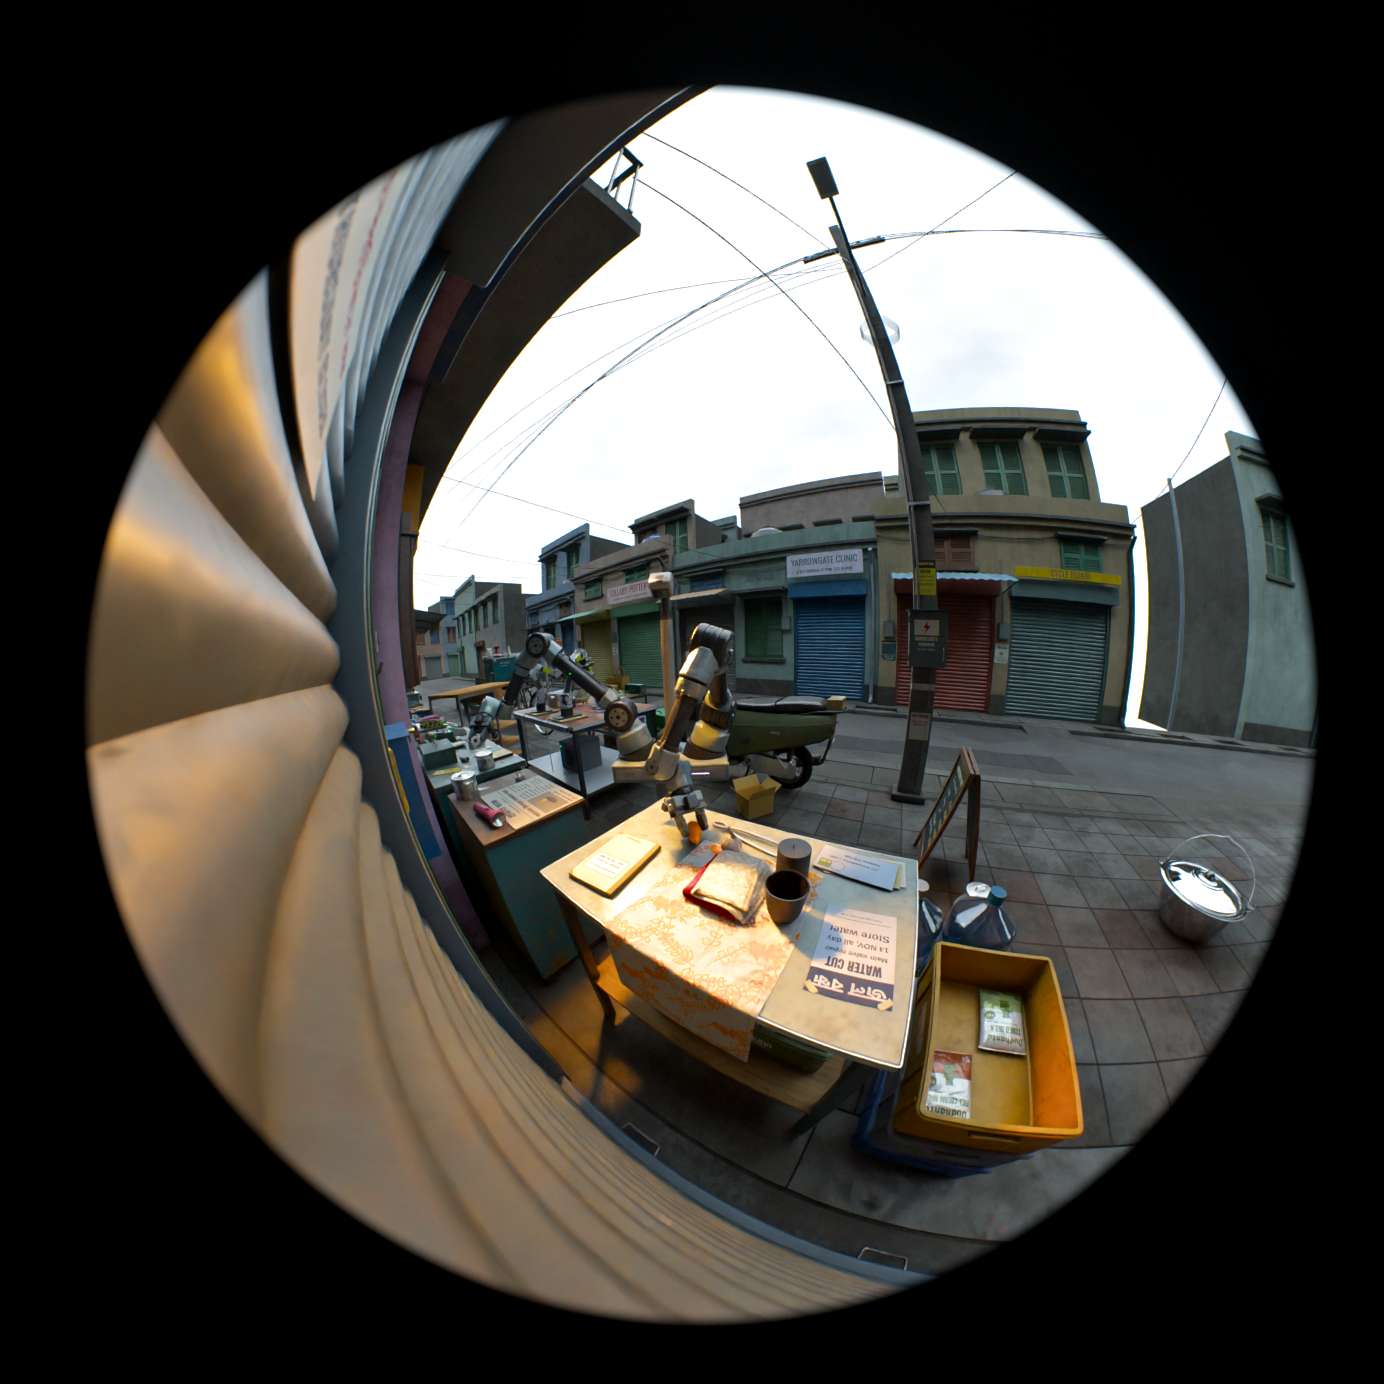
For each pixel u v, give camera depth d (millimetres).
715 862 671
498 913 986
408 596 844
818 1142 341
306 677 129
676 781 830
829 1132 363
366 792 284
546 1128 113
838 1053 256
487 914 1181
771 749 2465
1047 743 2907
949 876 1317
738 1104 491
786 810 2304
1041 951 672
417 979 139
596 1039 699
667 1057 655
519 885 828
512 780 1187
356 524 234
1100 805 1391
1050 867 1087
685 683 788
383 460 569
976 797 1086
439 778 1112
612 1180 93
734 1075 457
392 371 185
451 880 929
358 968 58
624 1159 195
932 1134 180
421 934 244
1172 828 743
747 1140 378
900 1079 342
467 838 913
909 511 1813
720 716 1233
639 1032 744
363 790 280
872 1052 238
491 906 1063
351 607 254
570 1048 648
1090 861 971
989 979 469
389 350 163
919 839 1615
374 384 174
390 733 555
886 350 1436
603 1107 465
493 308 551
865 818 2066
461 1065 92
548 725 2225
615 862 696
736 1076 454
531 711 2540
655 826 883
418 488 1435
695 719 2817
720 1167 304
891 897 526
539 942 872
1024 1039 277
